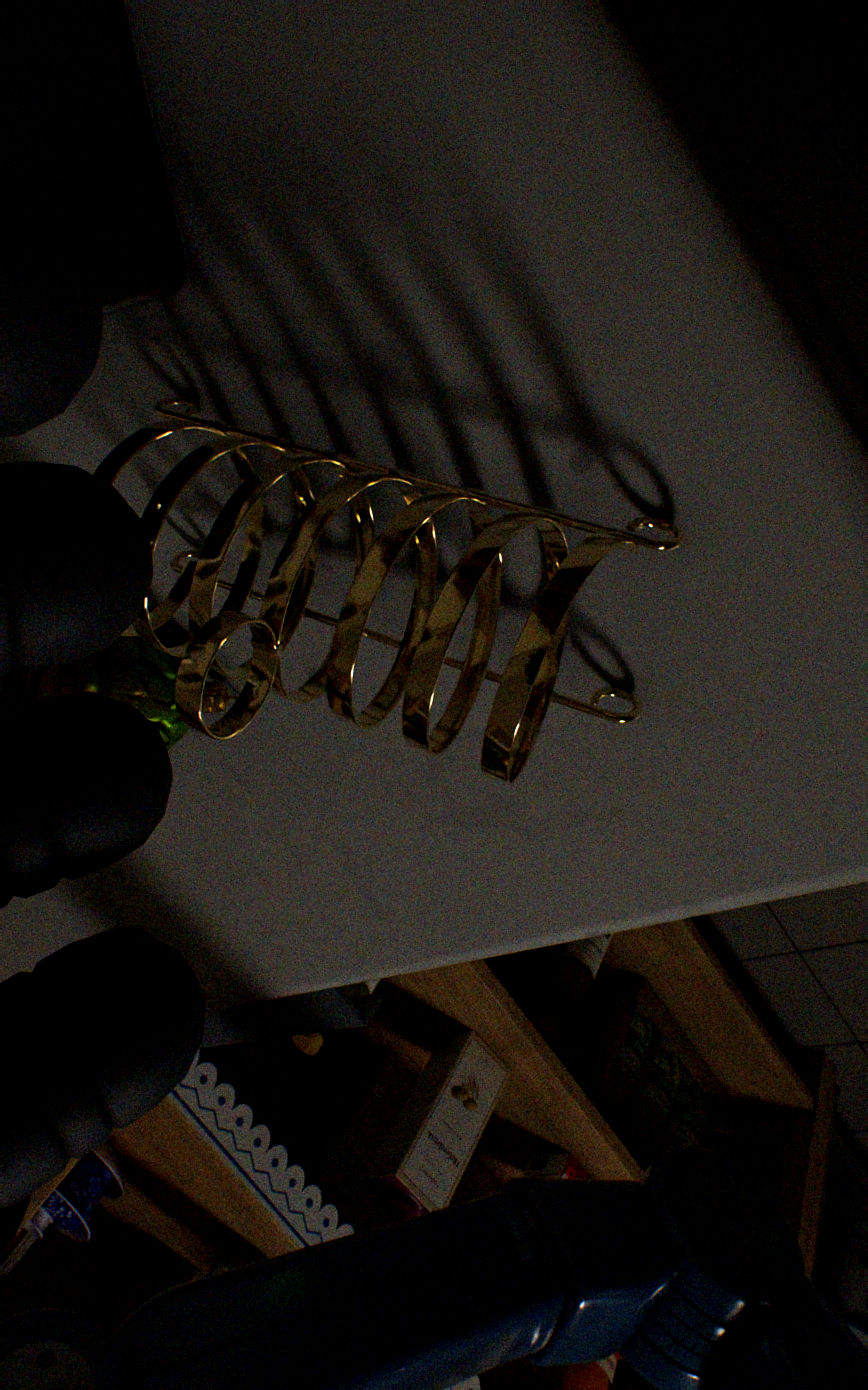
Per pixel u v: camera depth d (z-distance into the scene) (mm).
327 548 327
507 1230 526
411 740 249
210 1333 412
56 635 78
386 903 415
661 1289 542
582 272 239
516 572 295
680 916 338
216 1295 426
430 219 251
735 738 287
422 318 267
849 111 550
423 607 309
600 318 243
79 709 93
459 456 283
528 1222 532
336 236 266
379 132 246
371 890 415
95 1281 1004
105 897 543
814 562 248
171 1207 850
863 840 283
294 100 252
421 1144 956
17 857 87
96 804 90
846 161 443
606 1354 549
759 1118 1479
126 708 97
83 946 95
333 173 257
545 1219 541
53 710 92
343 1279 460
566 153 227
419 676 231
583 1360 540
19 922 622
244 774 417
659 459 254
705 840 312
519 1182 562
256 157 266
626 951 1431
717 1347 551
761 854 304
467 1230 515
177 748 431
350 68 241
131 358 326
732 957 1495
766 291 228
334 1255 468
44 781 88
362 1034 1192
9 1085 83
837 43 629
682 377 240
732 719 284
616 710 303
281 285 283
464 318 260
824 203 341
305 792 402
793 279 249
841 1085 1522
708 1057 1464
